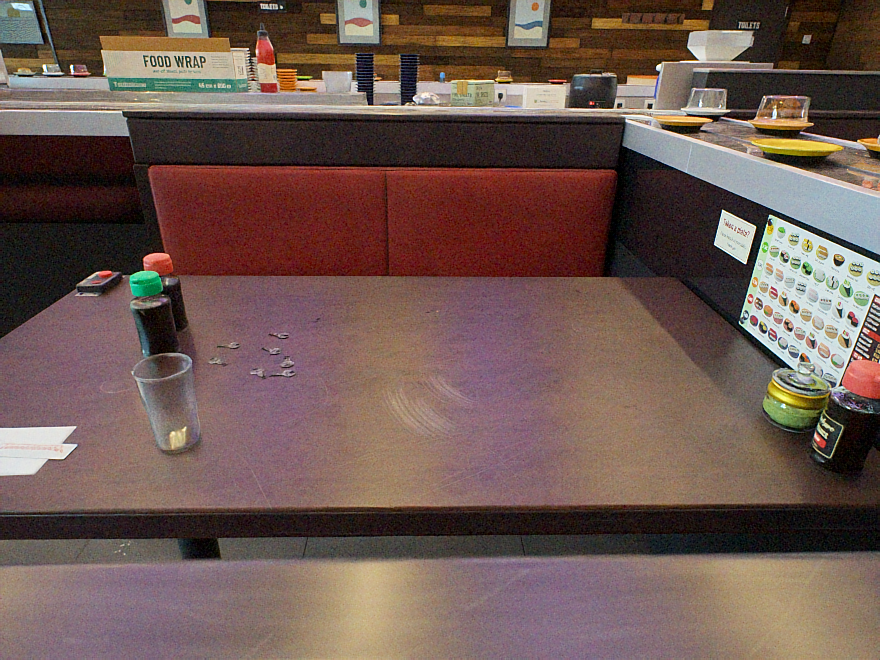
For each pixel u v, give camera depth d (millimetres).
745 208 1091
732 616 158
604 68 6435
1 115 1717
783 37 6304
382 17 6150
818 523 674
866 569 174
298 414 816
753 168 1032
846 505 665
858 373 662
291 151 1683
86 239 1918
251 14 6104
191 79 2060
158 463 713
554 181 1712
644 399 865
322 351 993
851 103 2028
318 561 174
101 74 6330
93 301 1180
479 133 1674
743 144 1262
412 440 764
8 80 3933
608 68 6436
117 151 1791
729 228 1131
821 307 870
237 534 657
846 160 1040
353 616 157
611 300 1225
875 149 1066
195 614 156
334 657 146
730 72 1969
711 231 1219
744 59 6405
